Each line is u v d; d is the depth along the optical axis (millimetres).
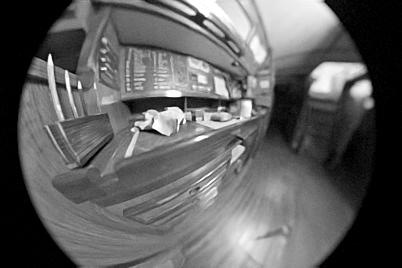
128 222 86
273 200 433
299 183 447
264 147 1407
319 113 551
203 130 222
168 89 454
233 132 212
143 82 348
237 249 174
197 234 310
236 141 308
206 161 204
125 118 346
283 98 2872
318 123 573
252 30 268
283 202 367
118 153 110
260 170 859
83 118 55
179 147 109
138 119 439
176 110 301
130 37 177
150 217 117
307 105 774
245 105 436
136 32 163
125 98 304
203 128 240
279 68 785
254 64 616
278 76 1066
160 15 117
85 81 58
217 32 262
